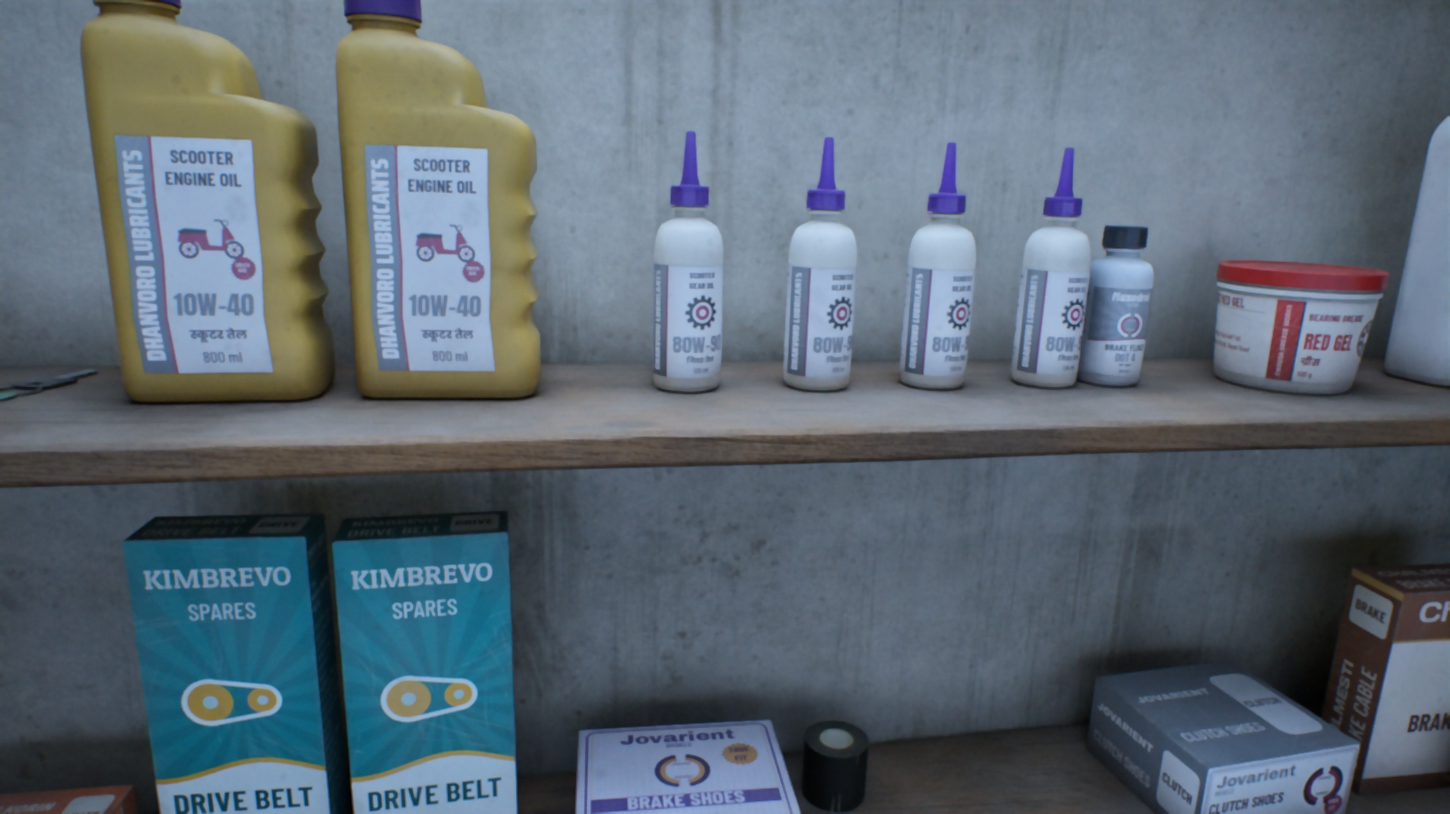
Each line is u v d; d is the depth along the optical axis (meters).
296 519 0.566
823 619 0.763
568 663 0.728
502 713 0.585
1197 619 0.840
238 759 0.569
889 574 0.765
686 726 0.710
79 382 0.557
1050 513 0.781
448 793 0.590
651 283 0.666
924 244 0.593
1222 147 0.729
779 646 0.761
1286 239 0.761
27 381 0.545
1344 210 0.765
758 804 0.624
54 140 0.571
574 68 0.621
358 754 0.569
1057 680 0.826
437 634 0.562
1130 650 0.834
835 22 0.647
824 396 0.584
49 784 0.670
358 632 0.550
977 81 0.677
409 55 0.493
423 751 0.579
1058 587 0.802
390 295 0.520
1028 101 0.689
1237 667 0.806
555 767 0.748
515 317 0.535
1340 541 0.851
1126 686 0.769
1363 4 0.723
